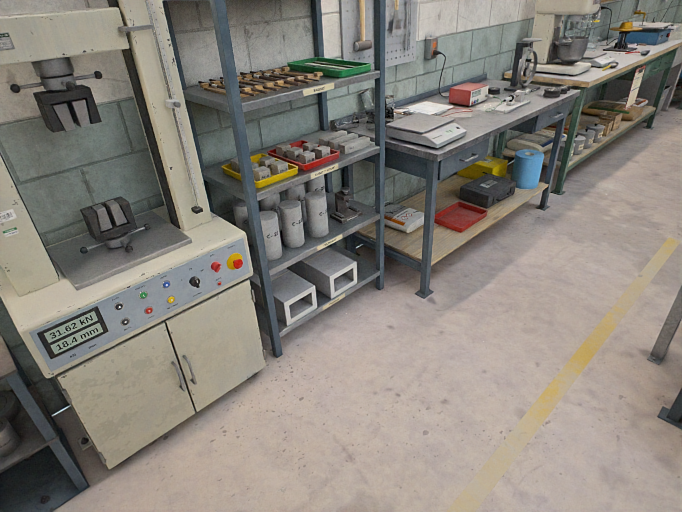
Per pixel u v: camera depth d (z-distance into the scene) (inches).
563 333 87.30
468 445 67.80
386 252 103.08
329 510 60.52
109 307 55.13
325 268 90.60
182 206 64.90
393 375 80.20
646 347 83.18
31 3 54.66
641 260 107.14
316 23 82.44
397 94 107.16
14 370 51.69
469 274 105.46
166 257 60.74
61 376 54.34
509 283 101.78
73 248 62.40
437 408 73.75
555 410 72.39
